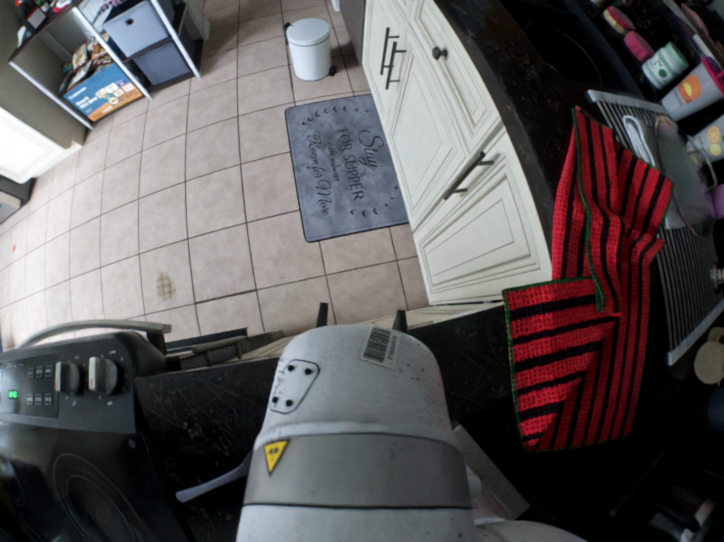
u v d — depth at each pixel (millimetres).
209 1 1400
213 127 1266
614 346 290
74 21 680
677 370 294
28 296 1112
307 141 1263
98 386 244
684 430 245
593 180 307
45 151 983
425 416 91
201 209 1216
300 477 61
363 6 854
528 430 268
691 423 242
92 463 240
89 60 885
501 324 290
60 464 233
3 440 219
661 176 289
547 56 574
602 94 335
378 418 85
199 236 1203
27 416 234
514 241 456
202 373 272
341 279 1207
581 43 508
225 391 271
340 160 1258
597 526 260
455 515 58
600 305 280
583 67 508
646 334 294
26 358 277
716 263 307
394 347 112
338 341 112
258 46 1339
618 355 289
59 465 232
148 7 711
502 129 394
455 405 279
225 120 1272
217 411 268
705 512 109
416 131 784
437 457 69
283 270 1202
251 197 1231
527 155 332
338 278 1207
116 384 266
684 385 291
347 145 1268
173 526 238
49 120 894
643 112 350
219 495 255
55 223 1172
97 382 244
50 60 756
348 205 1235
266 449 74
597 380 284
